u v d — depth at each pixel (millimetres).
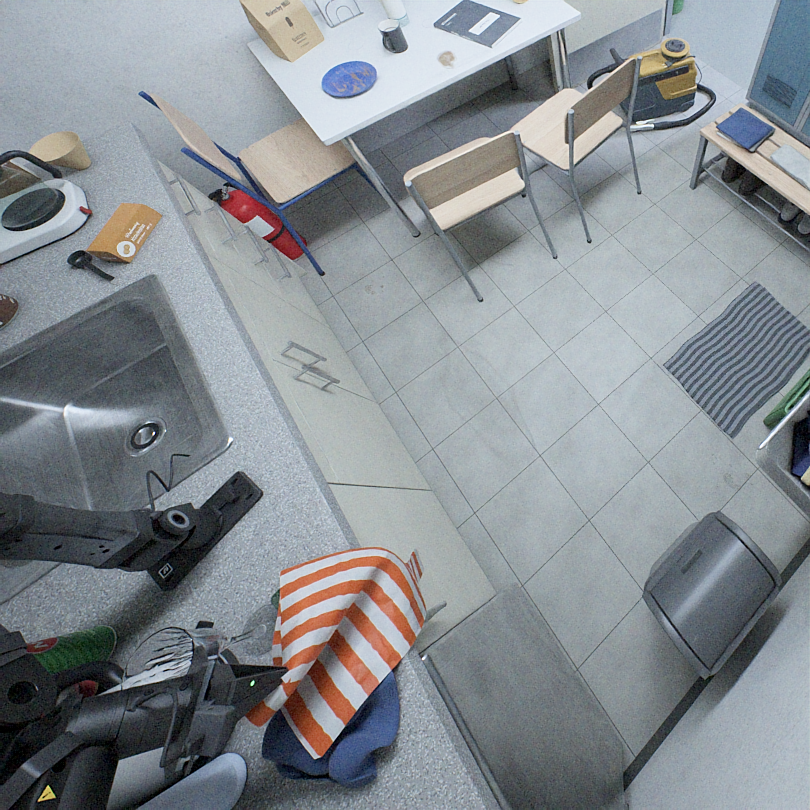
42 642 651
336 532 808
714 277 2104
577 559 1551
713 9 3155
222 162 1544
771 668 1125
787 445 1140
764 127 1959
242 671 576
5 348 967
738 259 2154
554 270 2112
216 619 745
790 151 1913
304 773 640
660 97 2471
